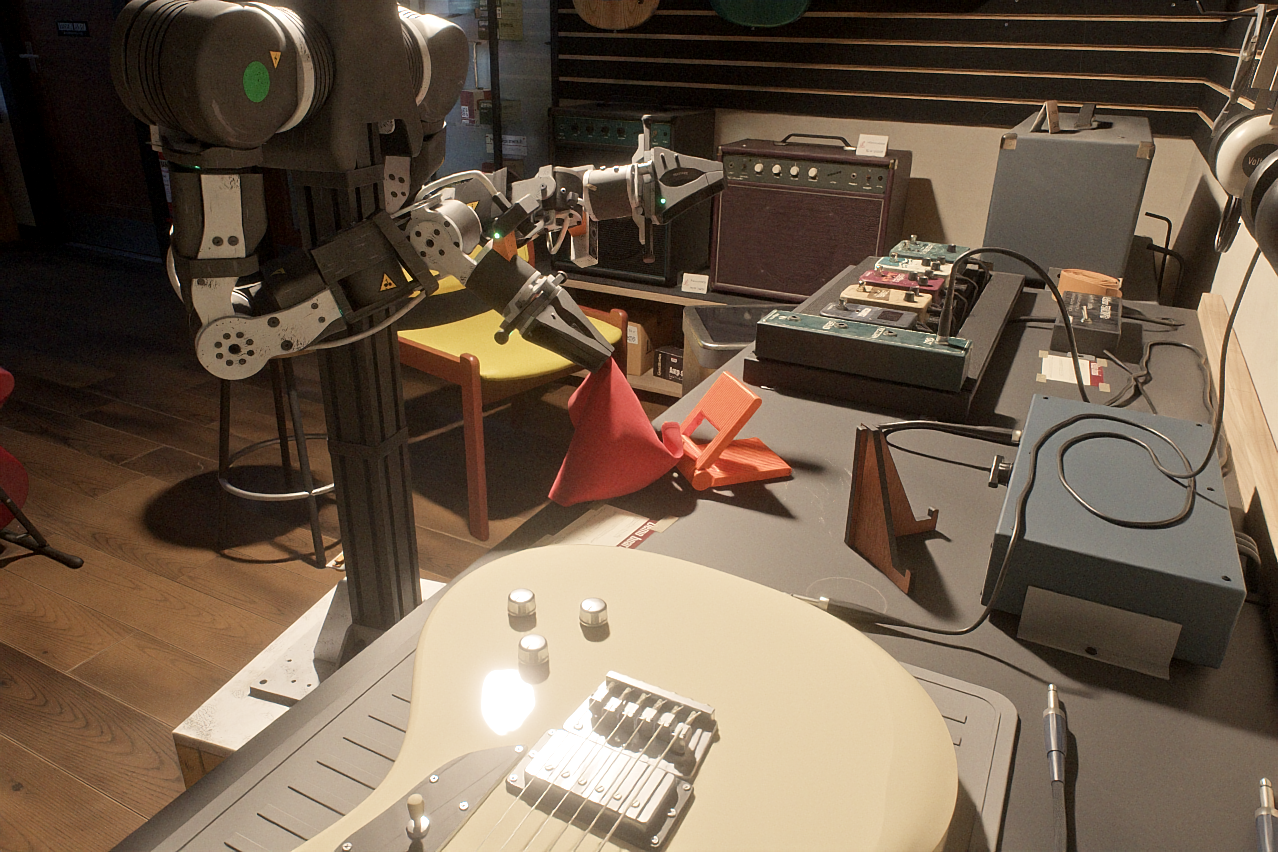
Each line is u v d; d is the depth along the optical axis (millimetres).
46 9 4599
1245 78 1172
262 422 2928
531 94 3350
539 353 2270
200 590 2056
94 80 4631
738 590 625
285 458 2390
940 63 2706
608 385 852
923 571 739
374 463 957
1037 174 1612
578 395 913
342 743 544
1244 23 1826
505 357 2216
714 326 2008
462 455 2733
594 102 3294
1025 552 650
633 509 825
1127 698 601
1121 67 2500
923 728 509
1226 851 489
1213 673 627
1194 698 603
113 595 2031
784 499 849
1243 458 911
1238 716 588
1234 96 1204
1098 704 595
